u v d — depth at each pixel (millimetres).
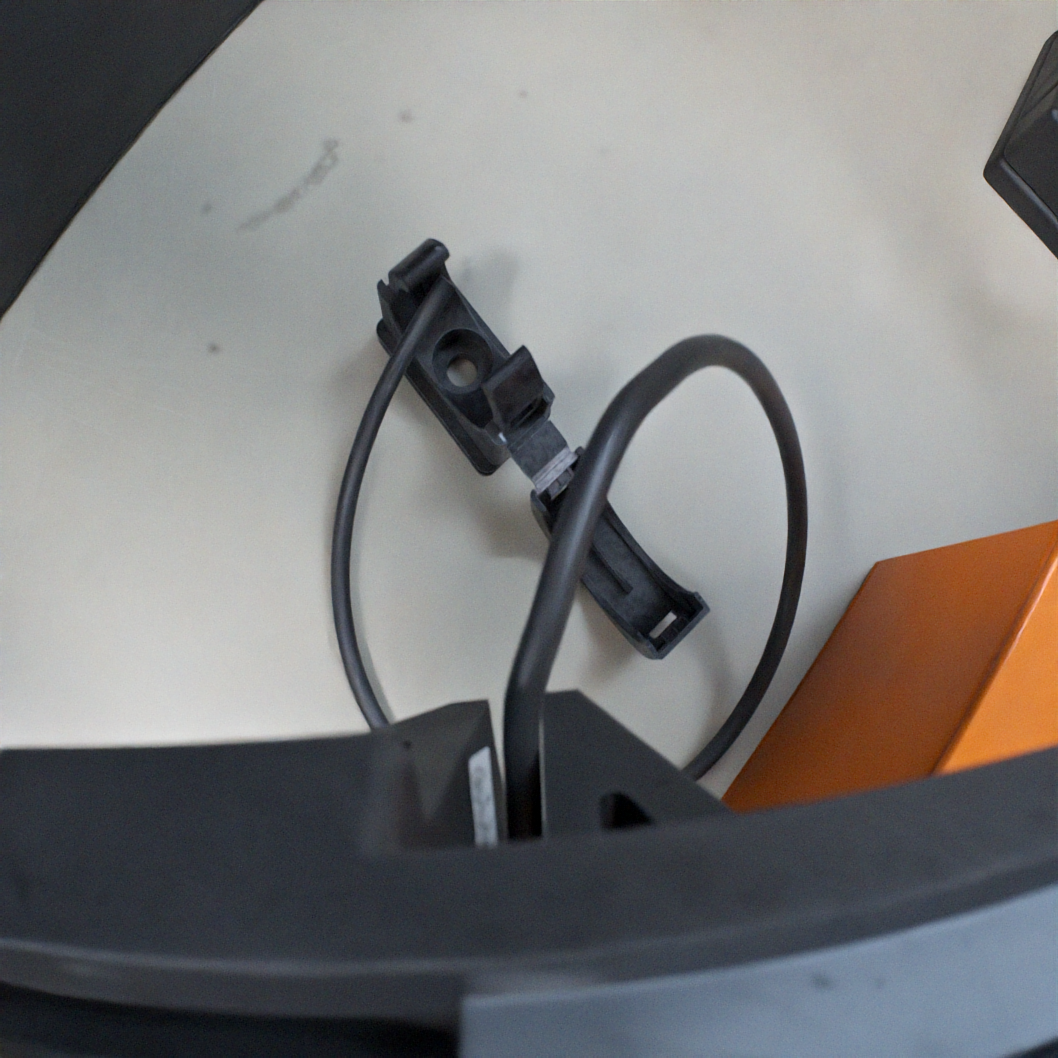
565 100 198
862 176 204
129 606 177
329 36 194
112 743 174
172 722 176
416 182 192
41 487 178
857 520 194
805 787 150
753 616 190
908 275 202
